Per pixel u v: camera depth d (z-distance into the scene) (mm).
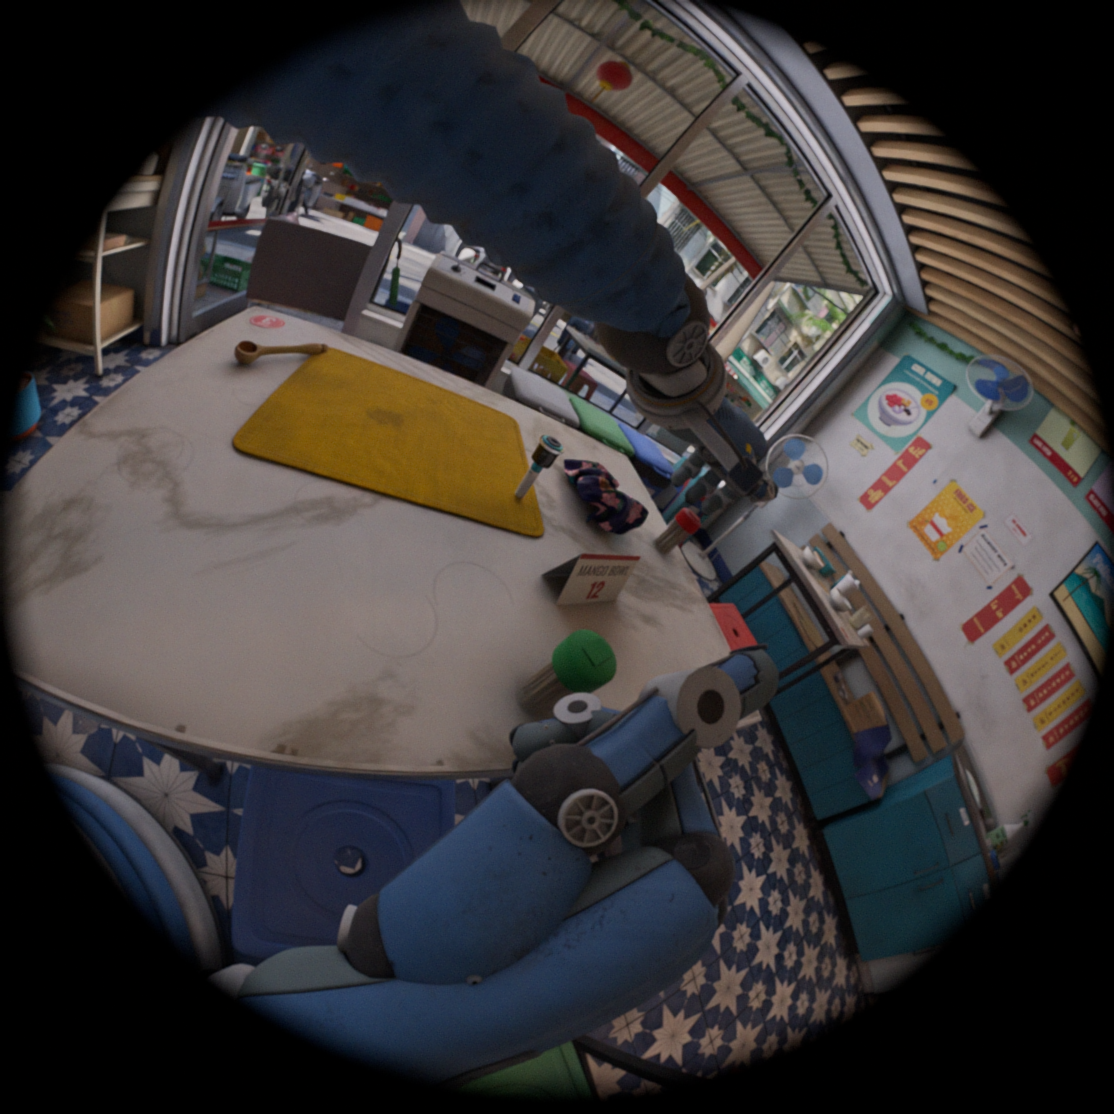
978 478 1162
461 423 462
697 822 90
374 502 289
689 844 80
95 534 111
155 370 201
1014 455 952
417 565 273
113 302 554
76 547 97
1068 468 635
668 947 53
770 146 1173
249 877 185
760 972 584
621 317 168
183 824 328
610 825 78
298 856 237
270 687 151
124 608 110
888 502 1674
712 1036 364
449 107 56
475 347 1195
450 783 405
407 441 368
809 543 2075
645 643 370
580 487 461
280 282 1156
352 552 244
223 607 158
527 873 66
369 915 58
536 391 1425
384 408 385
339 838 280
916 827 796
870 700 1307
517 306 1124
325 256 1178
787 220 1794
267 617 174
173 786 361
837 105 505
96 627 92
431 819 357
